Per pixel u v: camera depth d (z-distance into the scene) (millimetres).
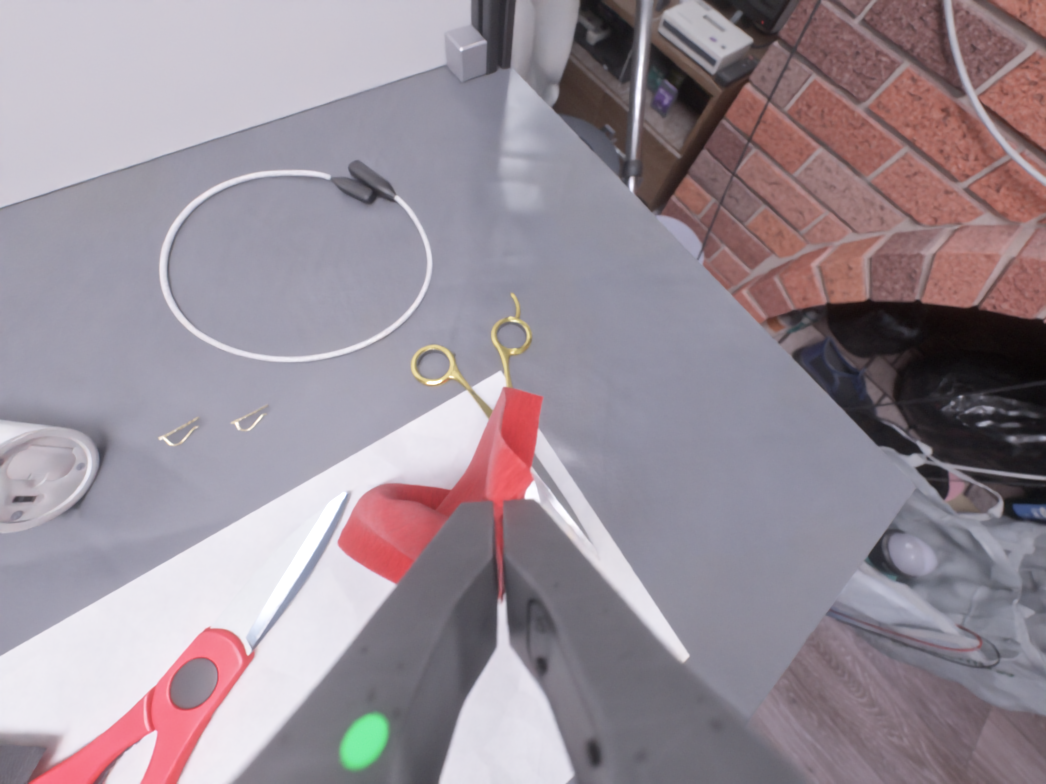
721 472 237
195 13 214
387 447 213
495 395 233
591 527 214
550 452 226
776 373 269
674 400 250
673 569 213
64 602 171
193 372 212
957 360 933
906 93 582
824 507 239
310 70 271
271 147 273
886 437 906
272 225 252
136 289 224
